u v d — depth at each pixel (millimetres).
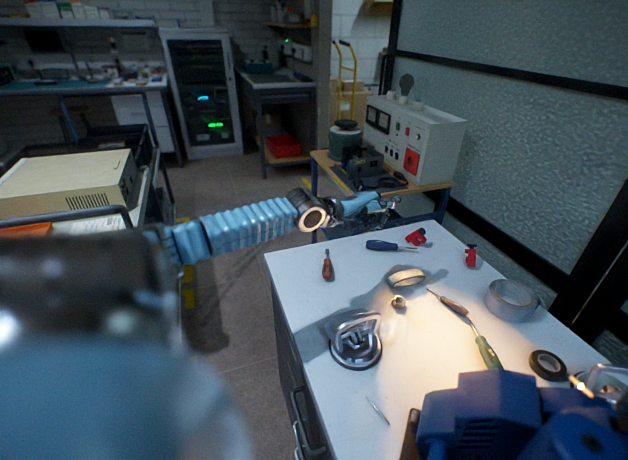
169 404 76
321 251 1000
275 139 3359
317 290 857
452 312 801
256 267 2035
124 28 3088
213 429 90
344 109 3652
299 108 3416
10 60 2901
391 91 1389
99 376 69
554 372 647
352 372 660
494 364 641
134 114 2911
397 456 535
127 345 91
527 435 399
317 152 1509
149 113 1982
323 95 2834
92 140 1753
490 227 1234
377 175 1292
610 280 876
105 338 119
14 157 3316
